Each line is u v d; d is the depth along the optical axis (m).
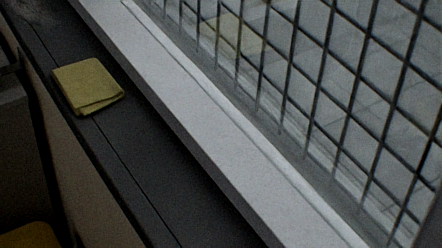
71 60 0.961
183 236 0.713
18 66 1.252
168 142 0.830
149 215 0.734
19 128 1.235
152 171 0.789
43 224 1.325
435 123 0.552
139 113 0.872
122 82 0.924
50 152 1.330
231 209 0.747
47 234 1.304
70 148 1.097
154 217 0.732
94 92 0.886
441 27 0.512
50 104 1.125
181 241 0.707
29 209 1.400
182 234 0.715
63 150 1.171
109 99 0.879
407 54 0.553
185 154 0.815
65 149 1.147
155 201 0.751
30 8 1.076
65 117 0.888
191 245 0.703
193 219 0.733
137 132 0.843
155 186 0.770
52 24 1.039
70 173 1.192
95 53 0.978
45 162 1.459
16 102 1.182
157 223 0.725
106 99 0.876
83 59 0.965
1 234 1.311
